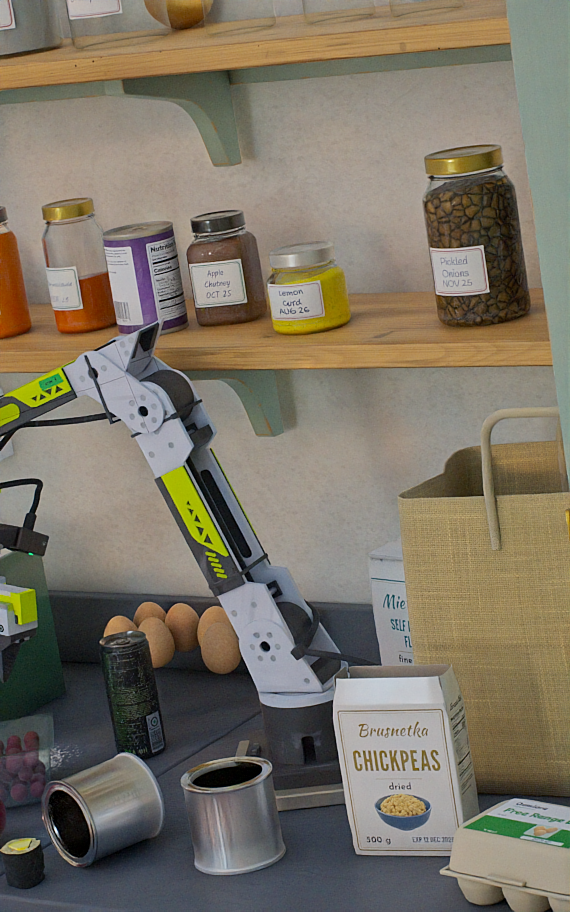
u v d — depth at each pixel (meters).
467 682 2.605
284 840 2.601
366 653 3.016
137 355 2.739
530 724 2.587
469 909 2.377
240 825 2.527
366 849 2.530
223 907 2.465
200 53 2.656
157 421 2.683
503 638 2.572
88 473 3.202
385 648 2.827
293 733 2.702
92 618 3.226
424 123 2.817
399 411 2.933
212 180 2.986
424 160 2.638
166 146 3.008
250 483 3.073
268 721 2.720
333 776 2.682
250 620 2.708
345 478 2.998
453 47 2.499
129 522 3.188
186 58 2.667
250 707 3.001
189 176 3.001
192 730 2.956
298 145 2.911
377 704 2.485
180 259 3.040
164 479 2.698
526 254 2.793
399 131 2.836
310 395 2.993
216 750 2.881
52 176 3.108
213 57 2.649
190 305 2.998
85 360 2.696
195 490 2.688
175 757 2.879
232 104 2.913
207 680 3.118
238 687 3.076
